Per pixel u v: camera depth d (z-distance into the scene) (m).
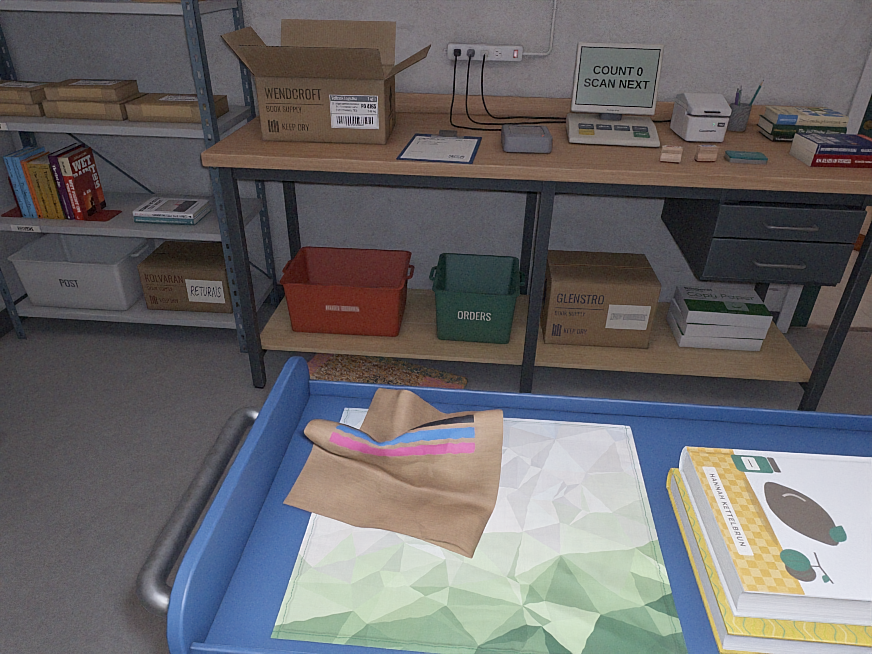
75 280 2.510
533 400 0.788
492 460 0.643
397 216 2.684
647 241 2.648
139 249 2.623
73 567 1.668
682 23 2.226
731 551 0.531
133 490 1.910
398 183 1.924
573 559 0.597
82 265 2.468
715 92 2.332
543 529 0.628
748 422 0.778
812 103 2.323
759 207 1.848
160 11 1.949
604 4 2.216
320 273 2.626
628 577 0.580
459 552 0.600
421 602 0.554
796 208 1.842
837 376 2.510
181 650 0.485
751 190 1.847
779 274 1.949
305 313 2.366
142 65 2.453
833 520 0.563
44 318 2.791
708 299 2.383
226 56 2.410
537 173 1.823
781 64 2.266
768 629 0.507
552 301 2.284
